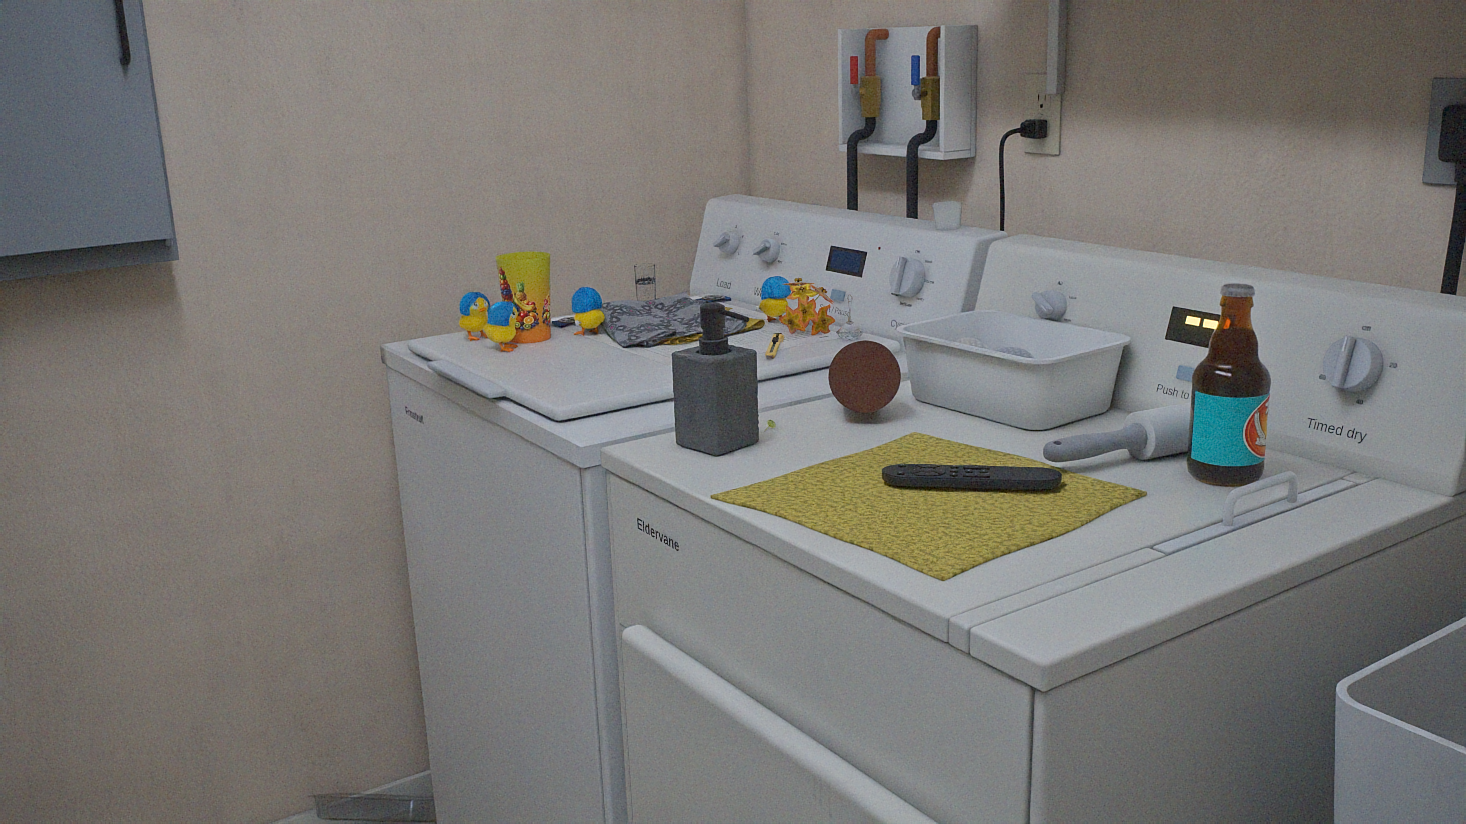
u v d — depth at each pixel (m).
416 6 2.141
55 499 1.992
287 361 2.147
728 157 2.542
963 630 1.026
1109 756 1.026
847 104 2.204
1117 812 1.049
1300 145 1.593
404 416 2.036
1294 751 1.188
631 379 1.718
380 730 2.386
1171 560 1.133
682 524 1.377
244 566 2.180
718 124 2.514
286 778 2.302
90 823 2.125
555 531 1.631
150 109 1.840
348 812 2.371
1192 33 1.691
